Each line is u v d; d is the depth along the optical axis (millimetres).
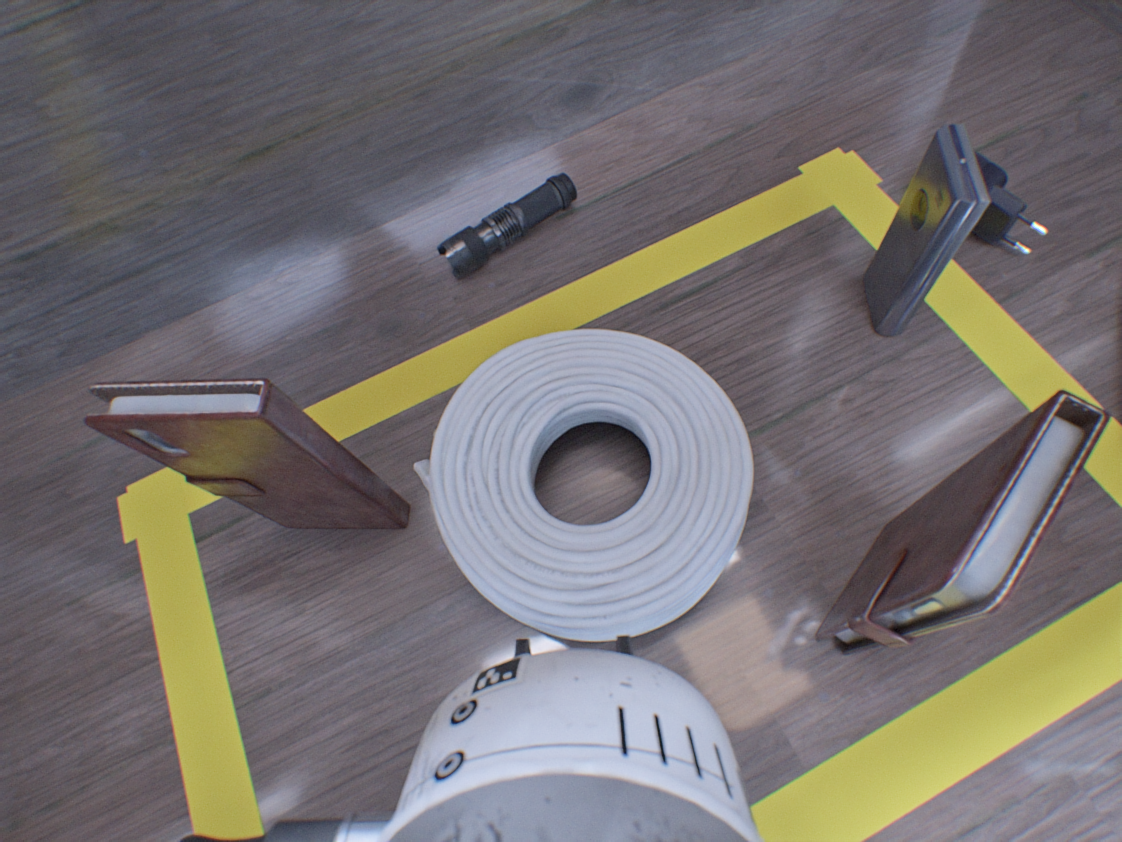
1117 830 282
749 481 311
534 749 120
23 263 380
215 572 382
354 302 452
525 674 143
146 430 251
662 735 126
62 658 371
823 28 509
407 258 463
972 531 189
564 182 445
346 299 454
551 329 423
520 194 475
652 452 324
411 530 378
